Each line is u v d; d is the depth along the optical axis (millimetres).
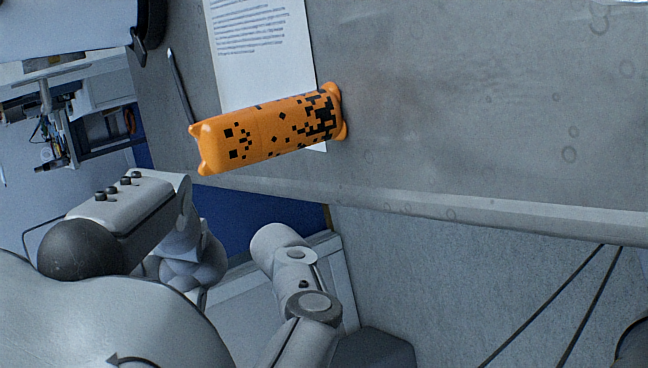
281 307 142
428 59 268
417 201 308
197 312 80
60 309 71
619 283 1141
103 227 88
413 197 311
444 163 283
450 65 257
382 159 326
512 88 231
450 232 1603
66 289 75
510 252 1421
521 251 1386
